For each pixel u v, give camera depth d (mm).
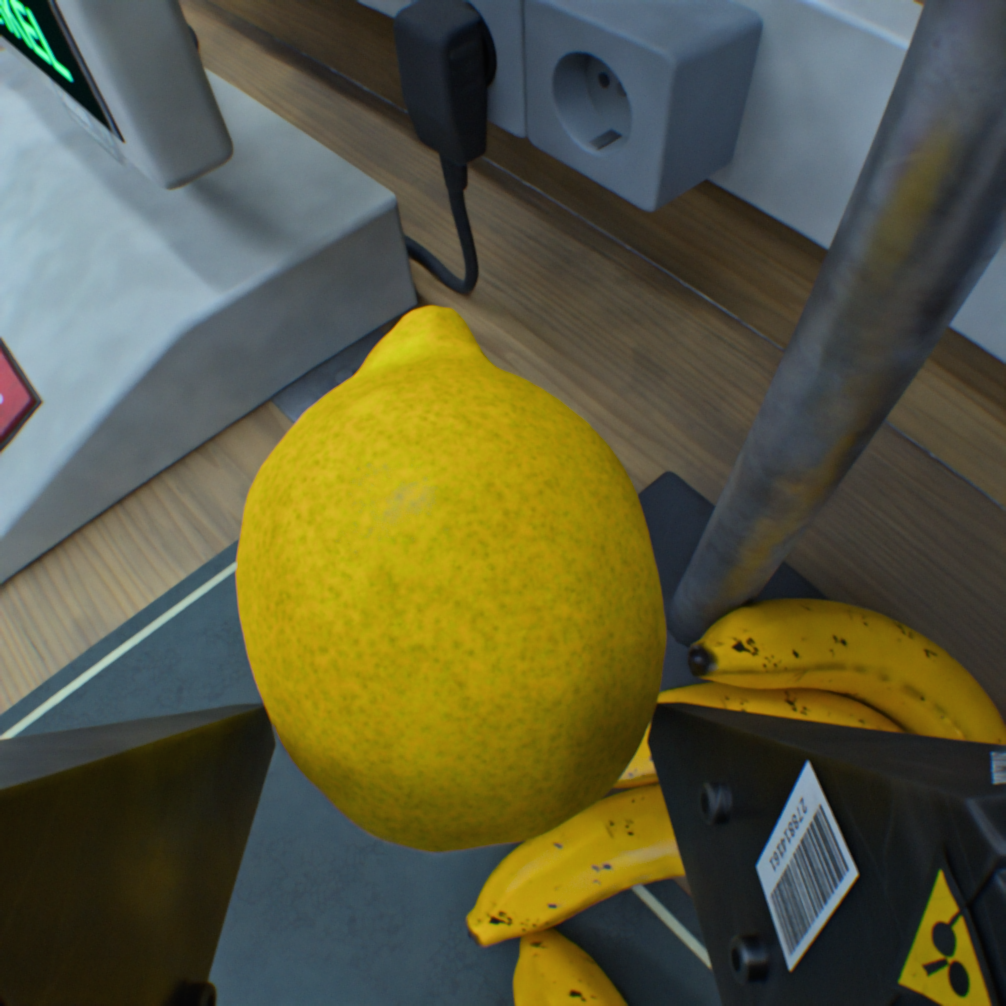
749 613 234
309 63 543
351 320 373
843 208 256
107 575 327
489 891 236
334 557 100
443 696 97
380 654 97
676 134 241
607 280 407
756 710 244
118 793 71
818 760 70
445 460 103
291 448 115
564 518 105
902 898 54
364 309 374
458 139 296
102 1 194
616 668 107
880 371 129
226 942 248
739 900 89
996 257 221
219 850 101
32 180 367
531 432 111
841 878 64
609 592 108
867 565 316
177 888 85
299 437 115
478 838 109
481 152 309
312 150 360
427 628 97
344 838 266
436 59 263
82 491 323
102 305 320
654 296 400
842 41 212
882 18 204
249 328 329
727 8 229
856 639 240
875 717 245
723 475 341
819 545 322
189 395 331
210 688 296
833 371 134
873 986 56
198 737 95
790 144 255
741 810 90
